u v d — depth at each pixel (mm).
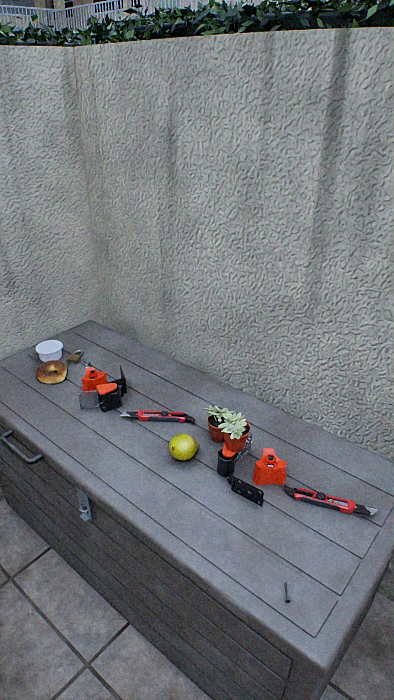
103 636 1303
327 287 1106
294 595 809
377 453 1202
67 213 1531
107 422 1224
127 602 1220
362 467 1078
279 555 881
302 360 1245
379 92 856
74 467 1086
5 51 1193
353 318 1093
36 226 1458
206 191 1229
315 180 1016
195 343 1508
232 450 1037
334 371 1190
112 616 1355
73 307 1692
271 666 834
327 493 1012
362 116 894
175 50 1111
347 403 1203
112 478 1053
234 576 843
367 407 1167
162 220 1381
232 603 808
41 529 1489
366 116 890
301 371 1263
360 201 968
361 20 2509
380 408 1142
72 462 1101
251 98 1034
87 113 1406
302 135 992
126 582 1158
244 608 794
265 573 847
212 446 1144
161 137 1254
